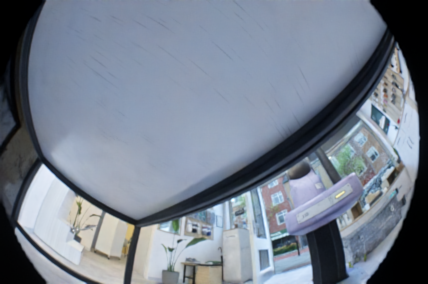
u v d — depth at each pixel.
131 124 0.217
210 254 2.223
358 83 0.116
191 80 0.171
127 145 0.251
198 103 0.193
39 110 0.174
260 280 1.023
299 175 0.423
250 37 0.129
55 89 0.150
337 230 0.265
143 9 0.101
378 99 0.728
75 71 0.140
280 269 1.747
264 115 0.200
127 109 0.198
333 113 0.156
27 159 0.258
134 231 0.588
